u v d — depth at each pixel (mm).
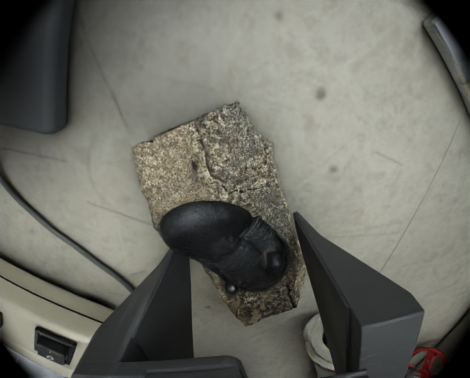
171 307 112
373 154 129
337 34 101
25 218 144
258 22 99
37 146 122
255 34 101
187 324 124
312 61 107
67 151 124
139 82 109
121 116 116
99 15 94
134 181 133
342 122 120
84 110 114
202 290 177
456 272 180
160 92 112
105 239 152
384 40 101
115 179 133
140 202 140
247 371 240
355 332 70
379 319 64
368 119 119
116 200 139
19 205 139
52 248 156
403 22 97
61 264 163
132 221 146
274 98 114
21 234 150
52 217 144
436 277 180
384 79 110
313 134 123
